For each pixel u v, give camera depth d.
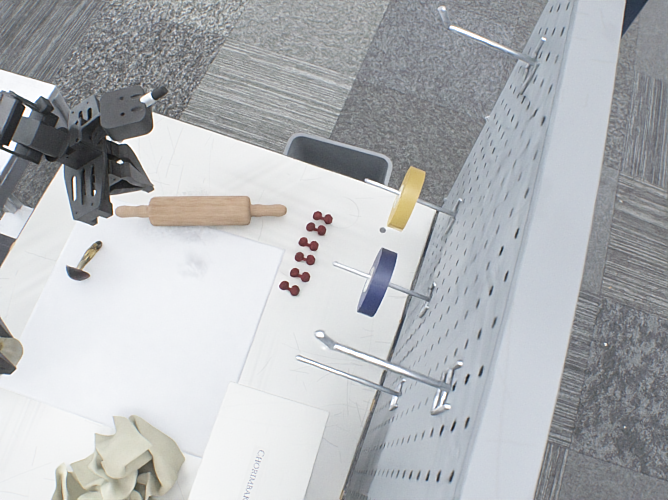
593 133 0.293
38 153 0.572
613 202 1.932
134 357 0.737
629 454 1.615
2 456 0.676
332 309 0.784
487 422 0.234
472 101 2.038
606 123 0.297
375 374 0.756
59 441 0.689
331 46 2.080
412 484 0.322
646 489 1.580
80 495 0.653
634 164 2.001
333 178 0.859
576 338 1.738
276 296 0.785
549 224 0.271
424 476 0.300
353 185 0.857
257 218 0.825
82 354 0.732
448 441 0.277
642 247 1.876
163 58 2.004
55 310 0.751
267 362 0.750
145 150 0.852
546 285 0.259
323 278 0.800
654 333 1.764
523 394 0.239
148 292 0.771
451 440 0.271
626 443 1.627
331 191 0.851
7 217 1.577
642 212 1.928
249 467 0.479
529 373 0.243
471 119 2.008
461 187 0.650
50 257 0.778
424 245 0.831
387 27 2.137
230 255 0.801
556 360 0.246
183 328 0.757
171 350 0.745
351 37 2.104
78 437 0.693
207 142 0.865
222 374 0.739
